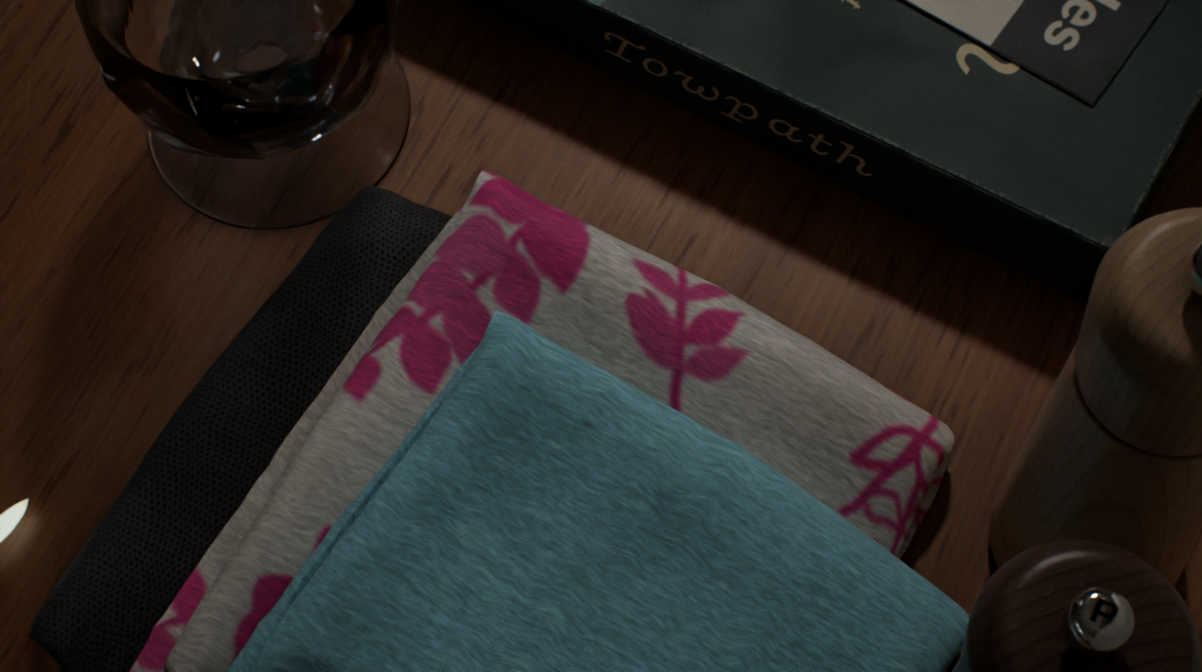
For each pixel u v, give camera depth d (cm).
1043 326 63.7
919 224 65.3
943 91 63.3
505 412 58.9
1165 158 62.0
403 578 57.4
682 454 58.5
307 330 62.5
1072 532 54.3
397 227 64.1
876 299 64.3
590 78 68.1
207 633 57.9
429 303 61.4
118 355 64.5
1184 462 49.1
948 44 64.0
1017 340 63.5
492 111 67.7
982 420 62.5
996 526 59.3
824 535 58.0
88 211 66.7
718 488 58.2
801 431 60.0
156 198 66.8
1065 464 52.2
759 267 64.9
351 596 56.9
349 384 60.8
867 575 57.7
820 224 65.5
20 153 67.7
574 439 58.7
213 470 60.6
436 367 61.1
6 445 63.3
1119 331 45.9
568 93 67.8
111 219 66.5
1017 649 42.5
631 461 58.3
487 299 61.7
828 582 57.5
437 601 57.5
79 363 64.4
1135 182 61.7
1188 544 55.3
